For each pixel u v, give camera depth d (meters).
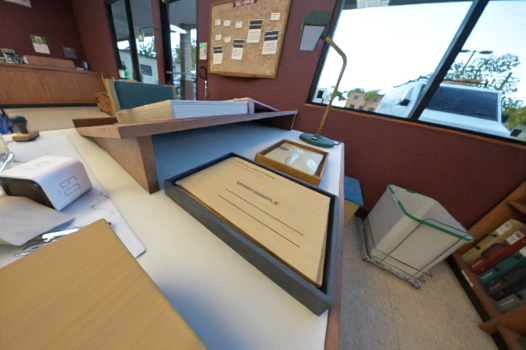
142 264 0.148
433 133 0.910
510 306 0.629
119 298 0.059
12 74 2.734
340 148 0.661
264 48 1.359
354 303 0.726
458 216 0.946
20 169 0.162
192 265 0.155
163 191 0.252
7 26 3.418
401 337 0.621
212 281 0.144
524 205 0.733
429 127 0.910
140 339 0.050
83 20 3.893
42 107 3.215
